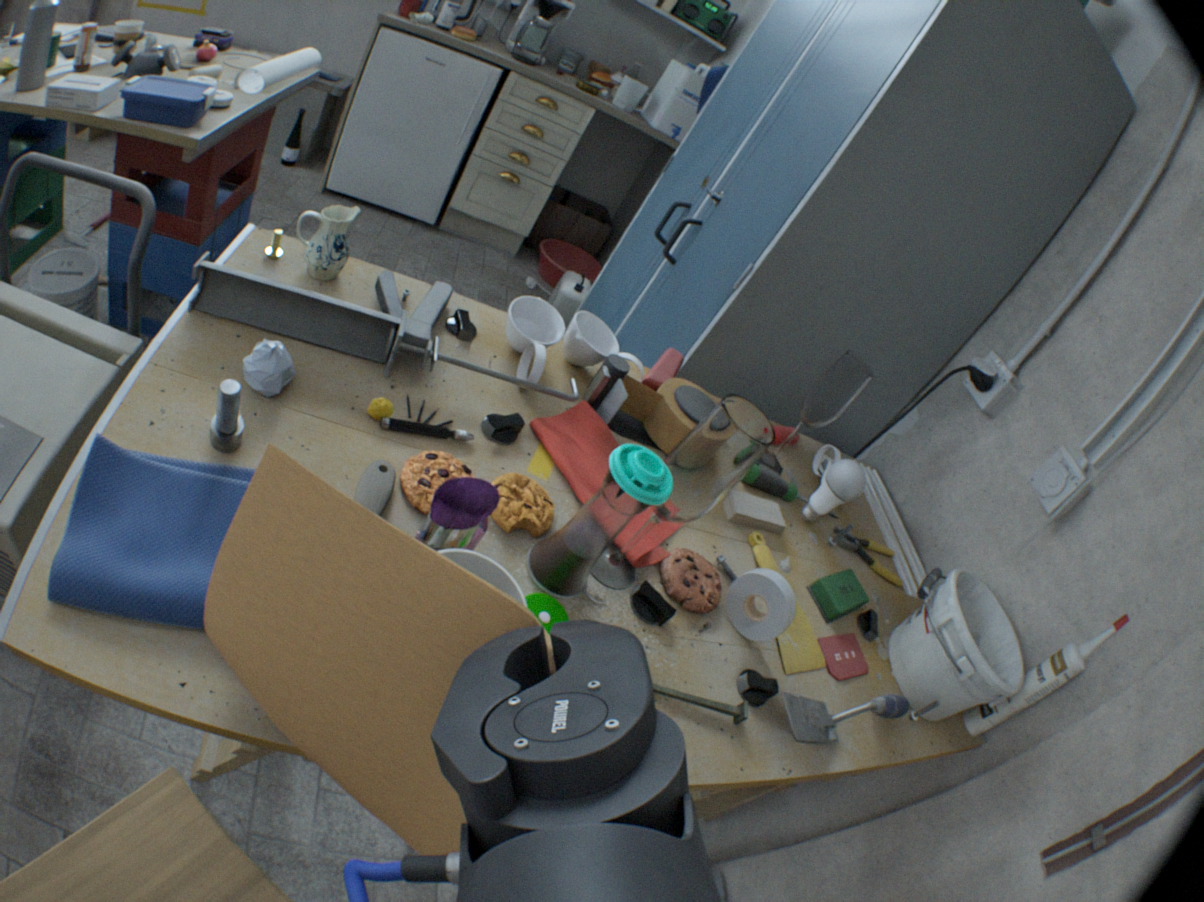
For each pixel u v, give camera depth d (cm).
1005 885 46.8
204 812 24.2
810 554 74.1
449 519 38.4
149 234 64.2
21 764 60.0
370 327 60.3
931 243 77.9
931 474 94.7
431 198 242.9
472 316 74.7
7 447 49.7
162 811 22.8
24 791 56.9
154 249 122.0
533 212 252.0
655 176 271.3
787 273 83.1
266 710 28.8
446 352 67.1
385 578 27.7
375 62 195.9
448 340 68.8
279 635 28.3
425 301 66.4
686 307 100.1
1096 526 59.4
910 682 61.7
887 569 79.1
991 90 57.6
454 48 200.0
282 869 76.7
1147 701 39.9
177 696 29.9
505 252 272.8
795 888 83.4
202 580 34.6
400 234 241.9
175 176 109.4
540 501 55.5
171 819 22.8
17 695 68.1
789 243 79.4
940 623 58.9
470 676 17.7
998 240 76.2
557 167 236.8
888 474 104.9
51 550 30.5
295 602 28.5
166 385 45.1
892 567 83.3
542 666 21.7
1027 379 78.0
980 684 53.7
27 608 26.9
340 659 27.7
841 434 109.1
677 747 13.8
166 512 37.4
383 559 27.9
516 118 220.6
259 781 86.6
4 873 41.5
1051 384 72.9
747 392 100.4
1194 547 40.5
